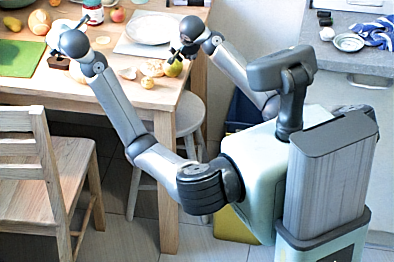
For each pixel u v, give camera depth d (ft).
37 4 10.196
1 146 7.951
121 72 9.053
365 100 8.787
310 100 8.923
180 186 6.458
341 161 6.008
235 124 10.517
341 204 6.356
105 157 11.819
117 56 9.361
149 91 8.873
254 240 10.484
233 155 6.516
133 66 9.097
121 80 9.022
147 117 9.057
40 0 10.266
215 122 11.859
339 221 6.490
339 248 6.639
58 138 9.807
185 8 10.117
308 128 6.084
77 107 9.151
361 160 6.133
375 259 10.375
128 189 11.327
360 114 6.172
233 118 11.231
